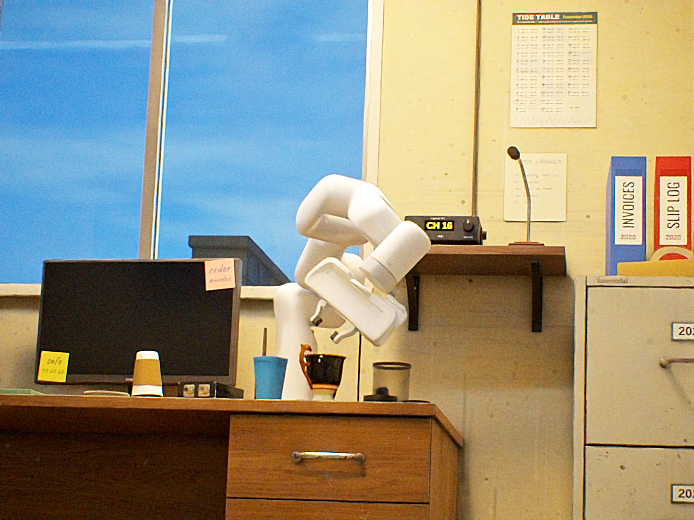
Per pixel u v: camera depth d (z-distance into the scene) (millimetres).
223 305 4037
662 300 3449
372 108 4263
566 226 4140
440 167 4213
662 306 3447
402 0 4311
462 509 4045
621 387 3427
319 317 3225
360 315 3200
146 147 4511
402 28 4297
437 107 4244
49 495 4024
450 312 4140
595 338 3453
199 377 4016
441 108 4242
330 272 3250
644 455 3395
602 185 4147
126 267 4107
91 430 3964
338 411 3397
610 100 4185
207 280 4057
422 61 4272
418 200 4205
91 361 4080
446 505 3748
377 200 3298
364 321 3193
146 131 4519
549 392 4069
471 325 4126
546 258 3913
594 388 3434
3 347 4282
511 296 4126
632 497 3382
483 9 4276
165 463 4000
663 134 4150
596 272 4108
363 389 4133
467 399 4093
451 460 3862
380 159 4239
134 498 3994
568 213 4146
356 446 3399
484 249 3899
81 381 4077
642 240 3729
